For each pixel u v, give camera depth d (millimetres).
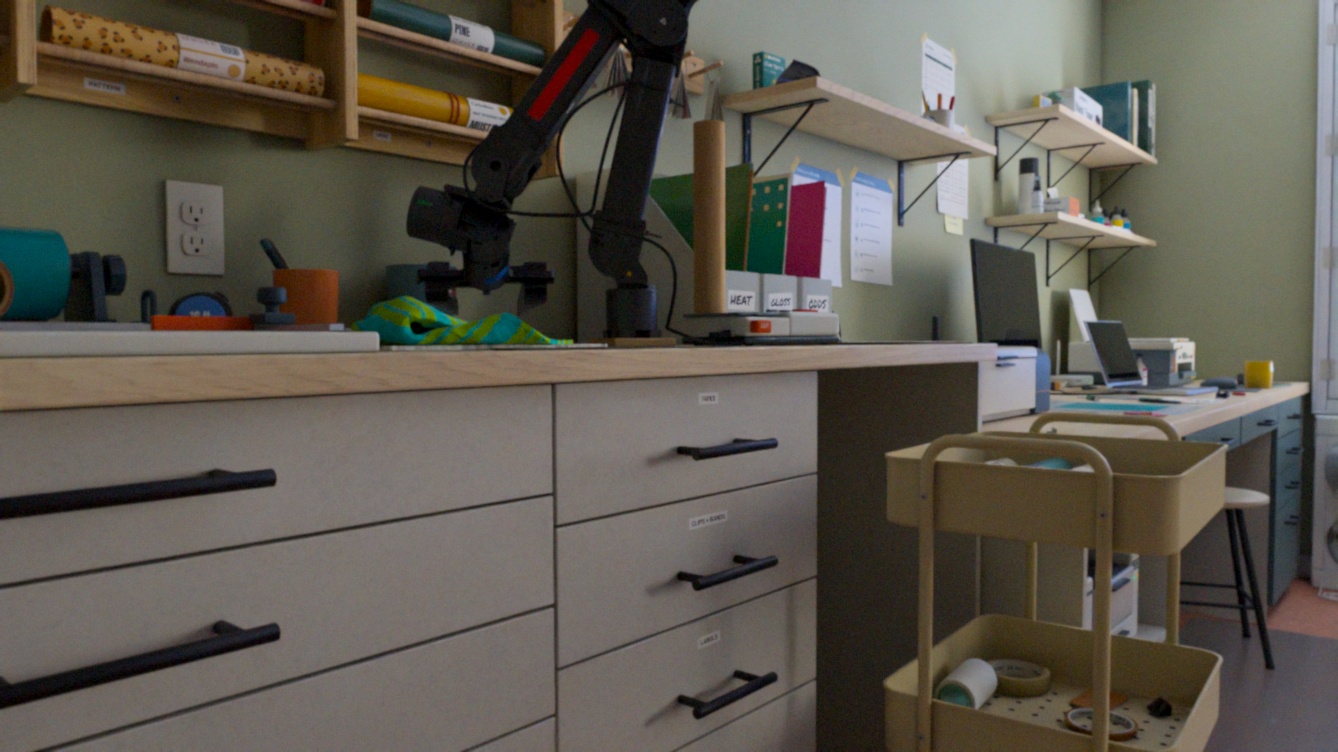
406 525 717
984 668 1311
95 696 555
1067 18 3599
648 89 1082
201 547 601
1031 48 3315
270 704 638
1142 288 3860
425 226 1080
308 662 659
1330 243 3391
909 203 2628
